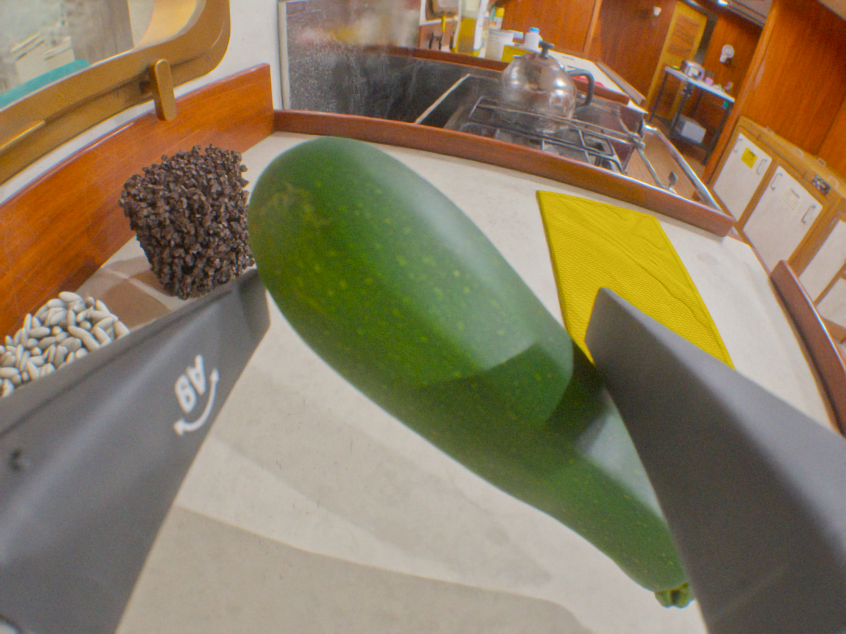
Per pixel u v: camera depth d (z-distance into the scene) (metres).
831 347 0.218
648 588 0.093
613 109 0.746
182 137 0.275
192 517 0.132
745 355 0.235
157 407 0.051
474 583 0.130
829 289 1.488
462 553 0.139
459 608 0.122
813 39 1.440
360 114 0.644
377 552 0.136
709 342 0.234
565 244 0.296
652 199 0.364
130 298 0.212
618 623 0.117
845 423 0.183
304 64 0.415
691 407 0.054
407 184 0.077
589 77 0.666
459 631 0.116
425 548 0.139
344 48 0.496
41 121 0.126
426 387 0.075
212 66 0.280
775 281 0.312
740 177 2.128
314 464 0.159
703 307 0.262
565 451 0.079
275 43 0.361
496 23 1.932
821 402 0.207
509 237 0.298
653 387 0.067
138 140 0.229
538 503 0.088
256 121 0.372
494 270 0.081
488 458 0.082
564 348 0.086
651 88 4.262
